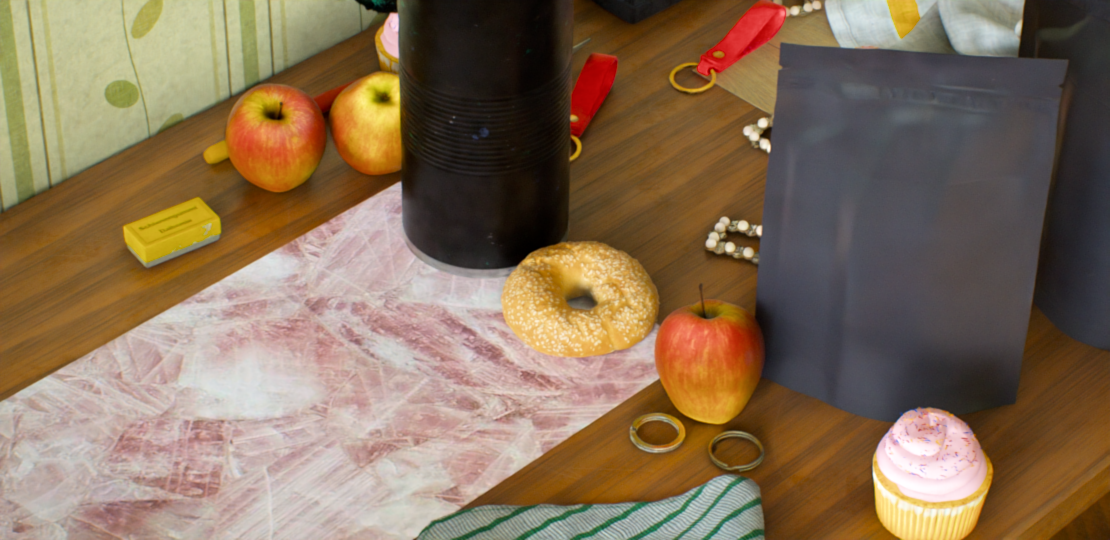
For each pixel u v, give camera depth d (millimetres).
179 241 1573
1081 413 1482
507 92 1489
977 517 1406
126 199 1623
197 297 1548
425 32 1477
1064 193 1499
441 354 1511
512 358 1510
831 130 1393
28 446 1446
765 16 1757
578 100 1696
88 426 1459
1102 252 1495
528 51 1479
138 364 1501
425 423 1465
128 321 1532
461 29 1464
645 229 1607
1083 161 1478
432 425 1464
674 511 1410
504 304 1522
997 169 1395
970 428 1394
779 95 1387
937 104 1378
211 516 1405
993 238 1418
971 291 1433
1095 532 1730
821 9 1796
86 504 1411
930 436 1381
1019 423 1474
